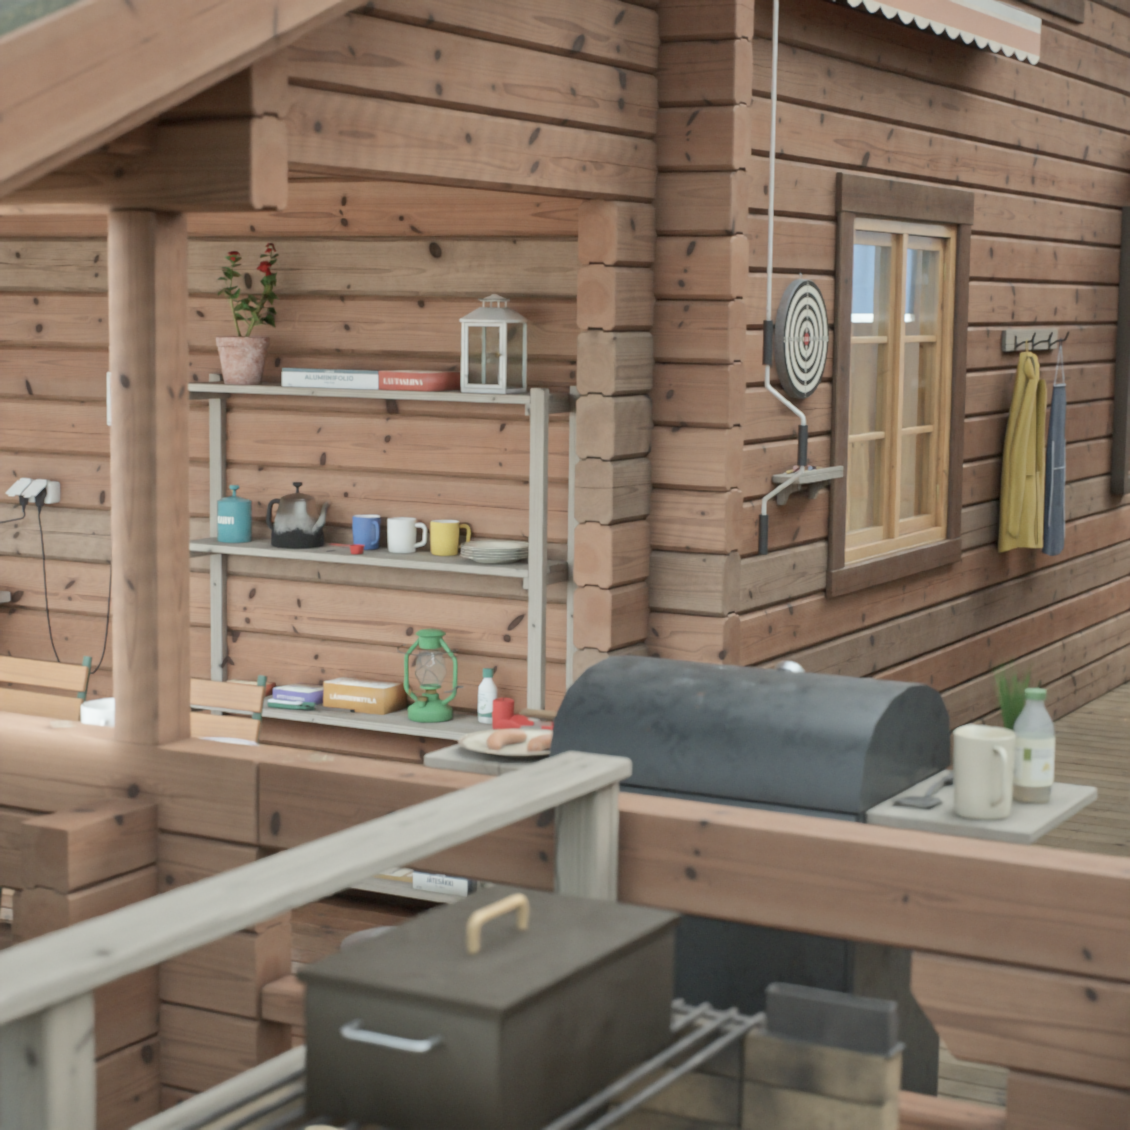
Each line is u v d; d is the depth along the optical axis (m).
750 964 4.077
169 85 3.292
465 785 3.917
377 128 4.705
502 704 6.037
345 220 6.325
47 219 6.843
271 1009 4.159
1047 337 8.914
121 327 4.158
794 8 6.558
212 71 3.471
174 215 4.154
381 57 4.700
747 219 5.852
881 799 4.038
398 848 3.100
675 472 5.907
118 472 4.195
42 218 6.852
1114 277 9.781
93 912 4.084
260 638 6.613
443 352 6.216
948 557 8.037
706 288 5.812
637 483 5.877
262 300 6.309
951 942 3.490
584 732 4.209
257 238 6.487
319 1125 2.630
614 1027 2.772
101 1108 4.142
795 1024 2.985
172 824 4.214
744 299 5.866
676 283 5.852
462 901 2.948
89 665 5.420
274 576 6.574
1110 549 10.046
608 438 5.749
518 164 5.226
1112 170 9.681
